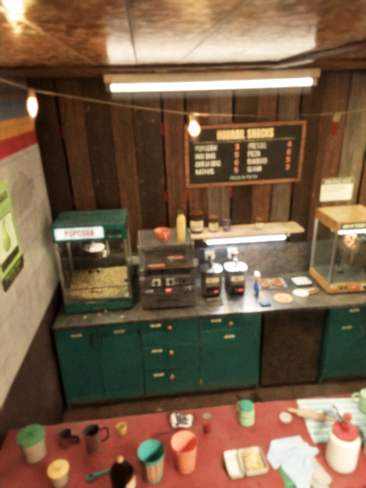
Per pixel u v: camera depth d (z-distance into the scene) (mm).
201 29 856
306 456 1907
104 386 3397
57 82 3028
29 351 2630
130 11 650
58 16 680
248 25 824
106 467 1907
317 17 763
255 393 3593
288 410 2209
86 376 3335
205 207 3549
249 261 3810
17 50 1177
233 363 3458
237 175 3440
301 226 3730
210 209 3561
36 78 3003
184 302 3298
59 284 3535
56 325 3123
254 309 3260
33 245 2859
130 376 3388
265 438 2037
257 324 3322
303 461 1896
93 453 1972
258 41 1102
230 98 3209
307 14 727
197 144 3297
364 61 1963
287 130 3337
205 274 3385
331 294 3473
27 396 2542
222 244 3714
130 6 613
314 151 3458
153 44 1095
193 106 3201
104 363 3304
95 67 1841
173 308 3307
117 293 3338
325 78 3231
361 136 3453
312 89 3253
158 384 3456
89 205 3425
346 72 3232
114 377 3372
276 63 1920
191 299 3294
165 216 3539
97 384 3381
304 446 1980
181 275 3238
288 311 3280
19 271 2529
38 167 3143
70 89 3056
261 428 2096
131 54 1359
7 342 2264
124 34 899
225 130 3278
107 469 1886
